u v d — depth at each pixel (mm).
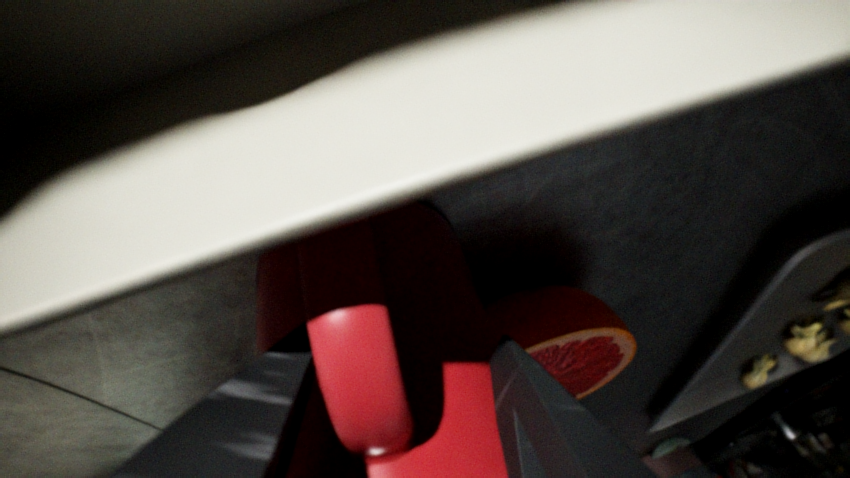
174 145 71
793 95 165
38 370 167
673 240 225
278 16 93
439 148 56
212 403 62
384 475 85
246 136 68
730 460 4617
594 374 217
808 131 186
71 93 92
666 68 59
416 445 90
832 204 252
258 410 64
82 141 82
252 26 93
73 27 83
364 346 71
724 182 198
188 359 190
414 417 94
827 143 198
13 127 91
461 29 77
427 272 128
